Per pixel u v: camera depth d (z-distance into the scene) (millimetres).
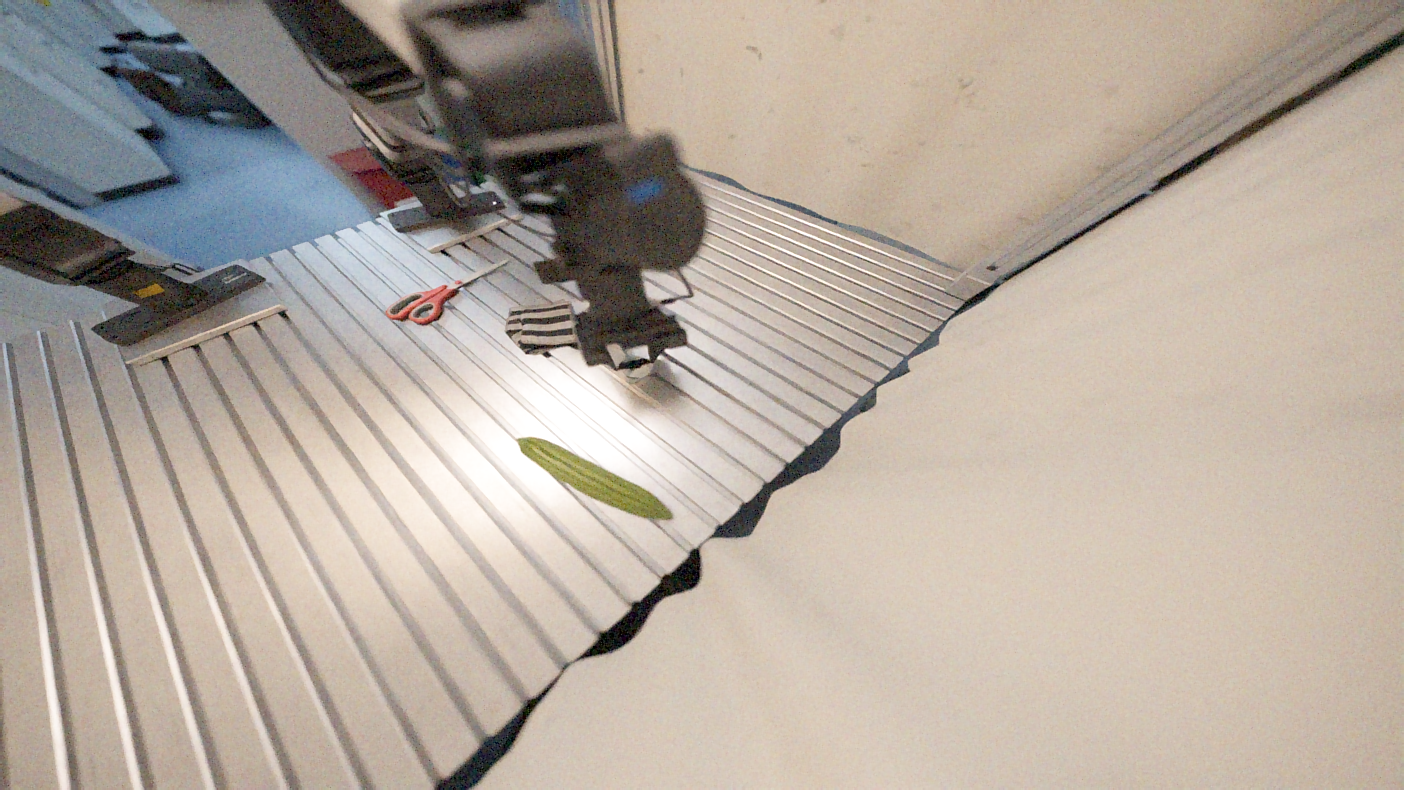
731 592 157
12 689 223
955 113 350
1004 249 376
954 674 72
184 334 384
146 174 2038
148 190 2088
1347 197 108
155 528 278
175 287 381
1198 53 241
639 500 260
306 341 405
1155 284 150
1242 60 233
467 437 323
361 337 393
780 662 94
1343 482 54
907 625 93
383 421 331
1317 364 81
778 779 82
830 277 445
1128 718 52
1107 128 290
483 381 357
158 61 2337
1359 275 84
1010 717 59
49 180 1846
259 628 240
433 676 225
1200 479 69
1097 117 290
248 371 373
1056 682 61
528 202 172
